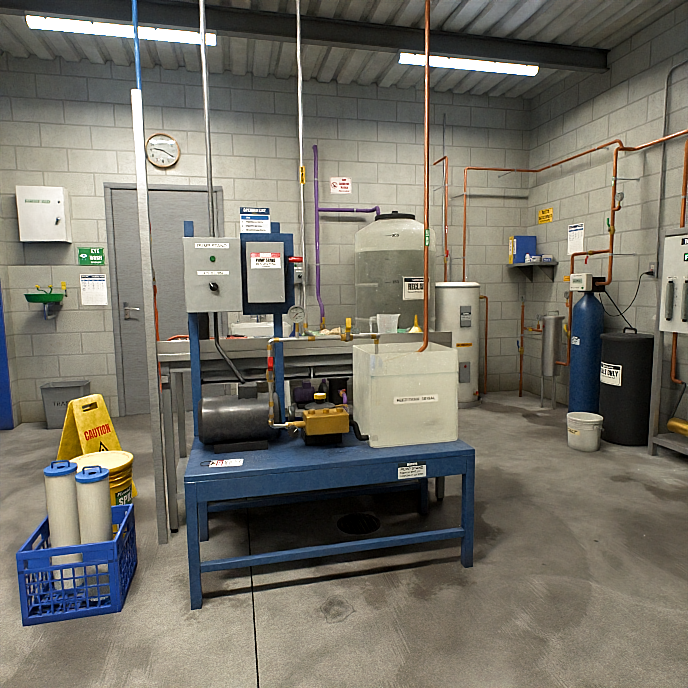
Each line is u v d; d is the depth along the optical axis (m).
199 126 4.523
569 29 3.851
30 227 4.169
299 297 4.868
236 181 4.649
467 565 2.096
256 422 2.033
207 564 1.846
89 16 3.246
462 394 4.827
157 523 2.306
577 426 3.530
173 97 4.447
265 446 2.063
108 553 1.805
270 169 4.708
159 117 4.439
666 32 3.606
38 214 4.172
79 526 1.964
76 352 4.496
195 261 2.089
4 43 3.903
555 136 4.872
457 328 4.750
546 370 4.676
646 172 3.826
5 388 4.216
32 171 4.258
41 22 3.194
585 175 4.483
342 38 3.663
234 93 4.560
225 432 2.010
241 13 3.487
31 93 4.193
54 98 4.236
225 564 1.859
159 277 4.589
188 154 4.528
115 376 4.594
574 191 4.634
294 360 2.471
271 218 4.760
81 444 2.609
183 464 2.810
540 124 5.098
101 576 1.874
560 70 4.577
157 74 4.397
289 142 4.720
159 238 4.552
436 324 4.852
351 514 2.597
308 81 4.699
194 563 1.827
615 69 4.091
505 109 5.184
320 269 4.923
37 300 4.055
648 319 3.861
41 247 4.338
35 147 4.244
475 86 4.934
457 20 3.646
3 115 4.165
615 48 4.082
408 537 2.026
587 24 3.725
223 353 2.166
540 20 3.660
